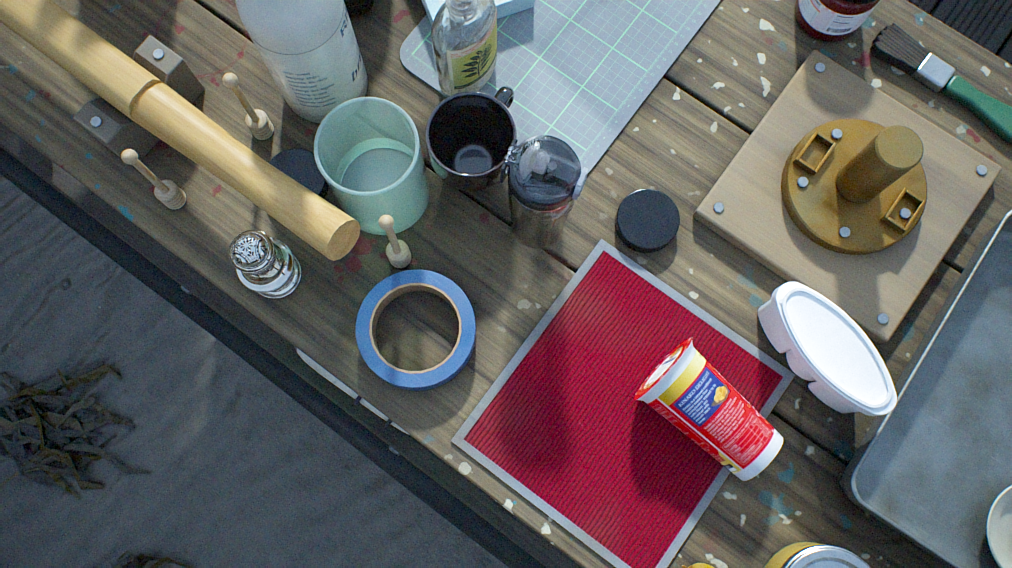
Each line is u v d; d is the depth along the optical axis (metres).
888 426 0.753
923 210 0.767
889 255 0.774
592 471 0.744
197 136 0.720
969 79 0.832
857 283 0.768
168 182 0.779
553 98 0.824
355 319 0.778
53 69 0.833
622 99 0.824
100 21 0.844
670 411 0.709
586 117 0.820
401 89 0.829
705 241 0.795
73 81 0.830
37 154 1.664
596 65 0.832
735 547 0.734
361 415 1.552
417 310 0.780
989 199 0.804
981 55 0.838
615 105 0.823
